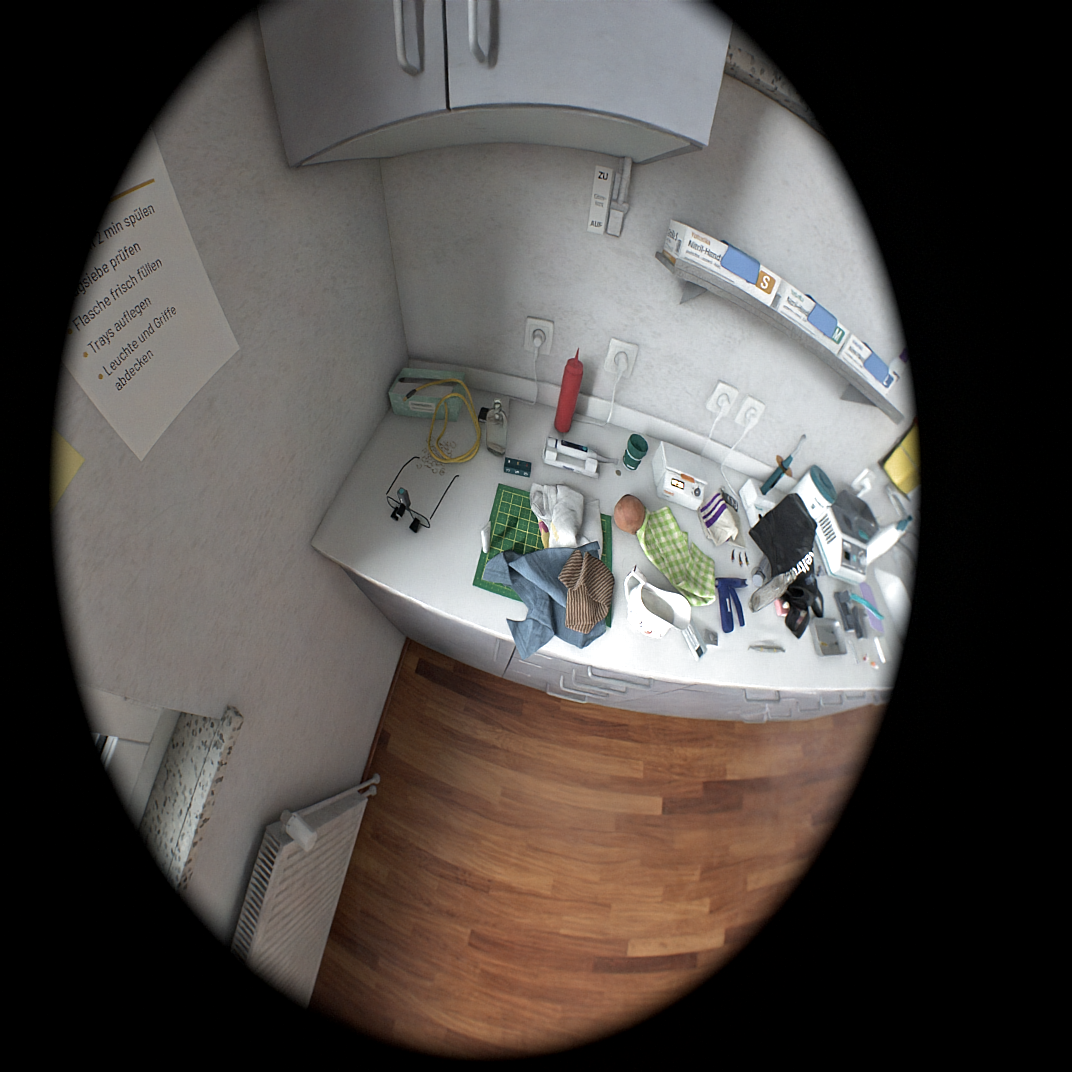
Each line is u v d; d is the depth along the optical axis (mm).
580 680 667
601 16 101
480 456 675
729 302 417
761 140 198
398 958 473
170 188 123
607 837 742
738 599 426
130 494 160
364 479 637
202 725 274
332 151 253
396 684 1131
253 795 340
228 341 271
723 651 387
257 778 359
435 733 1021
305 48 139
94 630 107
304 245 357
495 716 1067
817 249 237
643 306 521
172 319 180
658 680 497
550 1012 347
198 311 213
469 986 426
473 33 125
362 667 837
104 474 126
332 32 131
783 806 572
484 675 1168
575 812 820
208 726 277
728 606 419
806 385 405
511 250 546
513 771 935
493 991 414
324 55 149
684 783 801
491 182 454
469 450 671
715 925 399
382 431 733
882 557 403
